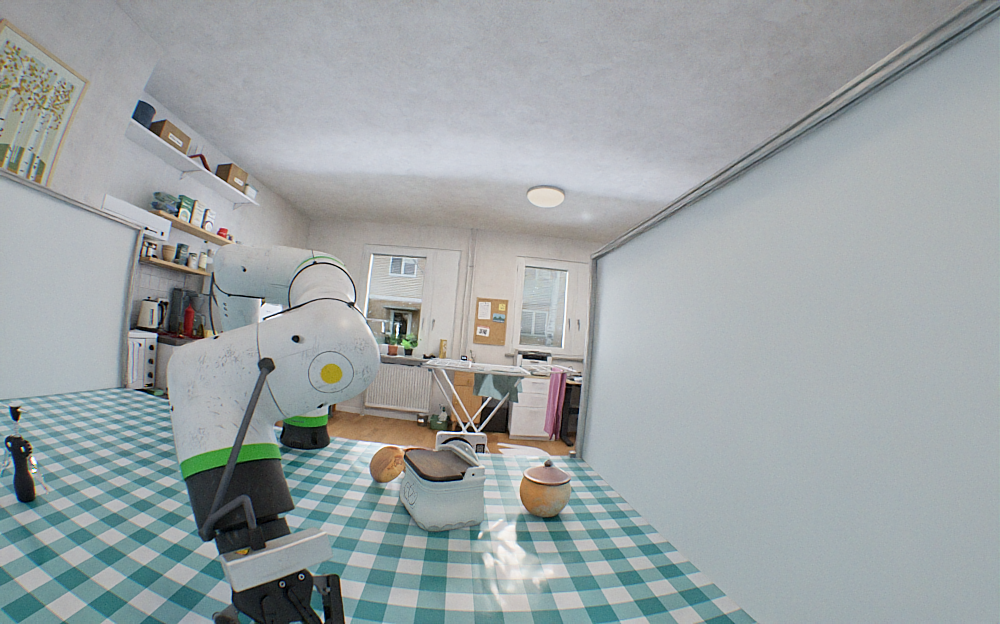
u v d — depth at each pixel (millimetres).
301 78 1691
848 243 271
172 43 1170
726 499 421
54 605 121
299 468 752
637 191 2917
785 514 304
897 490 166
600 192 3056
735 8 940
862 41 753
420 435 3678
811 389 313
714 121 1741
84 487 343
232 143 2377
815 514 259
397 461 762
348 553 460
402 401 4236
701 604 342
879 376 220
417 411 4221
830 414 277
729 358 479
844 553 200
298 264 648
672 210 651
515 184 3104
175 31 1095
